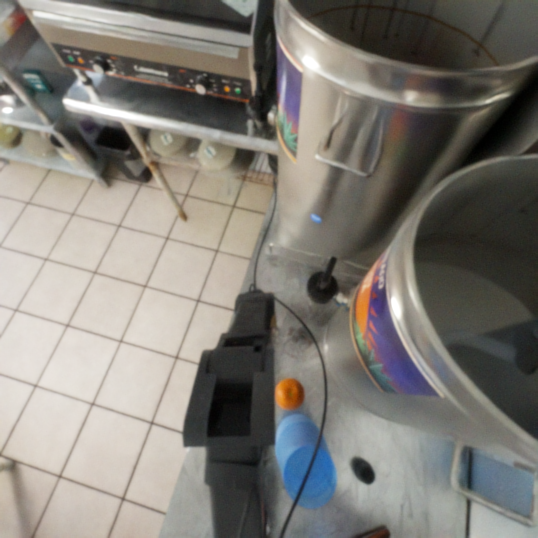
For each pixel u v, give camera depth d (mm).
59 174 1945
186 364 1519
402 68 296
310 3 453
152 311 1618
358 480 612
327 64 334
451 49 479
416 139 372
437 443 635
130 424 1424
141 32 733
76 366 1520
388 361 326
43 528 1284
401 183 453
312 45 331
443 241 447
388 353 317
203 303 1631
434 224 388
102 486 1337
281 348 707
